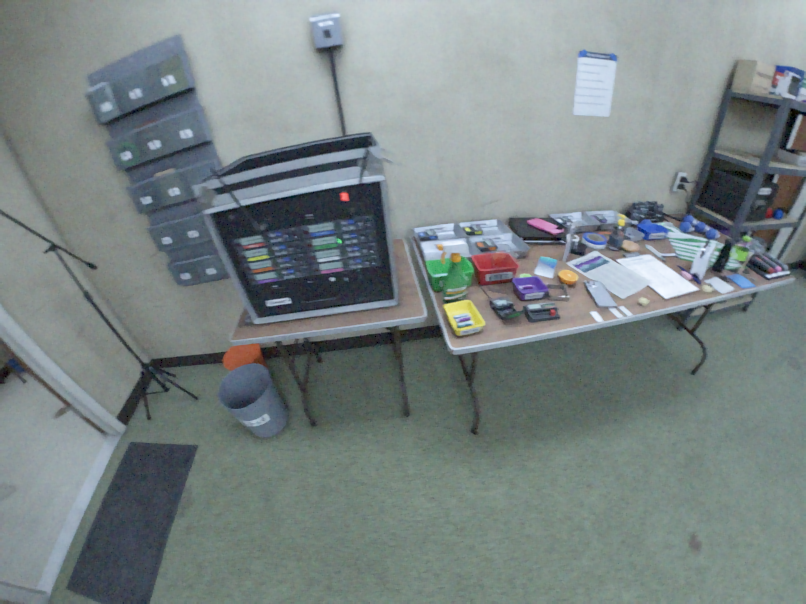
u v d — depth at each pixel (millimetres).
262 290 950
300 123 1068
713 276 877
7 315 887
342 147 1064
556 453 1153
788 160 940
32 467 1233
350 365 1765
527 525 944
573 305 880
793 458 745
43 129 882
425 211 1347
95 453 1345
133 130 944
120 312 1577
